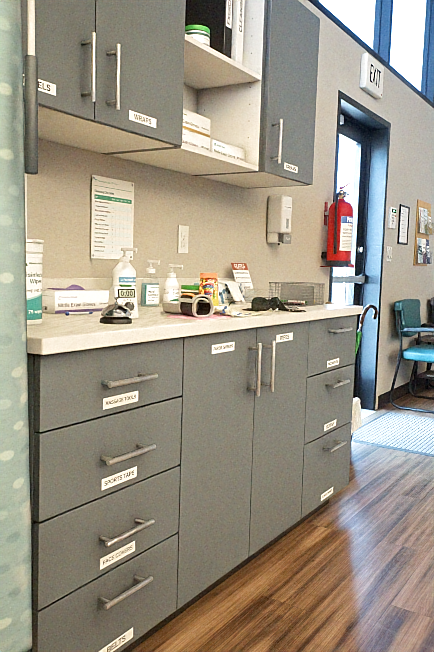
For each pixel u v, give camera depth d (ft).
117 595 5.118
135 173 7.802
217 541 6.364
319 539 8.295
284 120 8.560
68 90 5.331
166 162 7.755
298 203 11.619
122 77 5.865
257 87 8.138
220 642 5.971
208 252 9.271
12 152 3.380
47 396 4.334
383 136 15.444
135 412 5.135
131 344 5.031
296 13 8.617
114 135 6.222
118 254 7.620
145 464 5.295
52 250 6.778
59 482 4.489
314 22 9.093
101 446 4.826
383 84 14.868
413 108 16.912
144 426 5.246
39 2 5.019
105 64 5.670
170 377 5.498
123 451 5.046
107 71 5.697
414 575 7.407
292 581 7.165
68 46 5.298
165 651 5.809
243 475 6.713
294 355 7.540
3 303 3.429
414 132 17.149
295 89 8.760
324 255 12.614
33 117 3.288
